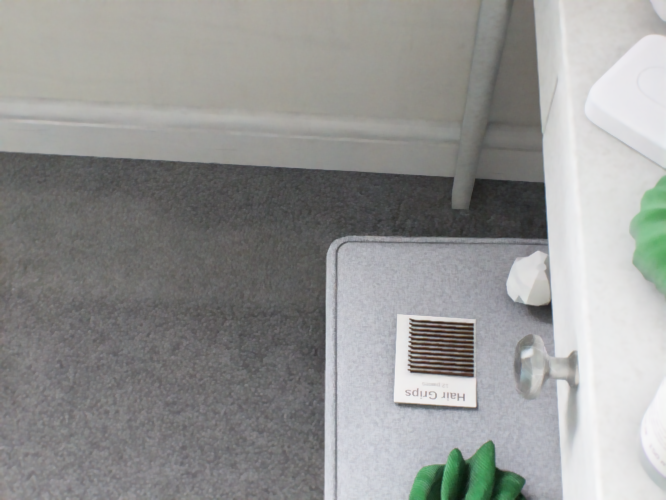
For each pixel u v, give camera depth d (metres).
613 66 0.616
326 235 1.498
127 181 1.539
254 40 1.390
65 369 1.379
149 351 1.396
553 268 0.702
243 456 1.323
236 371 1.384
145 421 1.344
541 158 1.517
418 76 1.425
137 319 1.420
